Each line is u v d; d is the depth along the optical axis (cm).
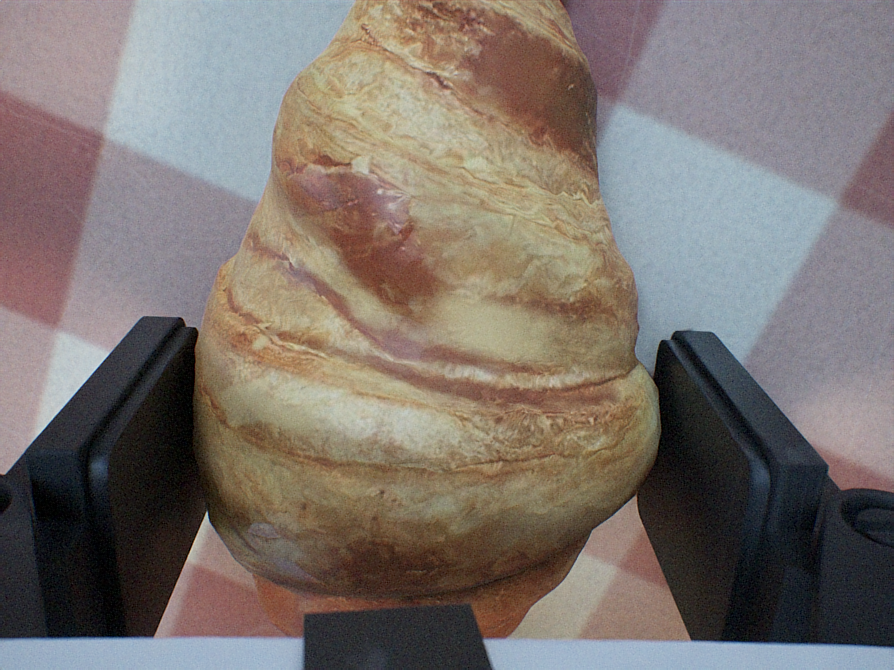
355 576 10.0
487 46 9.4
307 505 9.8
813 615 7.2
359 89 9.7
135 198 13.1
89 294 13.8
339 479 9.6
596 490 10.3
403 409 9.5
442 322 9.7
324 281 10.1
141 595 9.6
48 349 14.3
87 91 12.6
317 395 9.6
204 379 10.6
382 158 9.3
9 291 13.9
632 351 11.2
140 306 13.8
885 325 12.5
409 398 9.6
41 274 13.8
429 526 9.6
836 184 11.8
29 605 6.5
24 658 5.1
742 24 11.3
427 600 11.0
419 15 9.5
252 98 12.4
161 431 10.2
